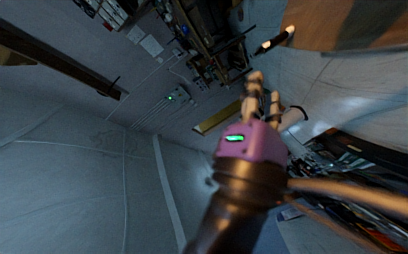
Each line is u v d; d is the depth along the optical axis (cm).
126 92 183.5
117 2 84.6
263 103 211.7
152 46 140.7
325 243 204.9
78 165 121.5
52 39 102.9
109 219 111.3
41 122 119.3
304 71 96.7
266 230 284.4
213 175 8.3
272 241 241.9
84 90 148.4
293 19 21.1
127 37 119.9
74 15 96.5
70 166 114.6
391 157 86.9
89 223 99.5
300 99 130.7
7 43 87.9
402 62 60.4
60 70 101.0
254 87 11.1
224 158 7.9
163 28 126.3
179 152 380.5
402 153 86.4
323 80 86.6
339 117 96.3
